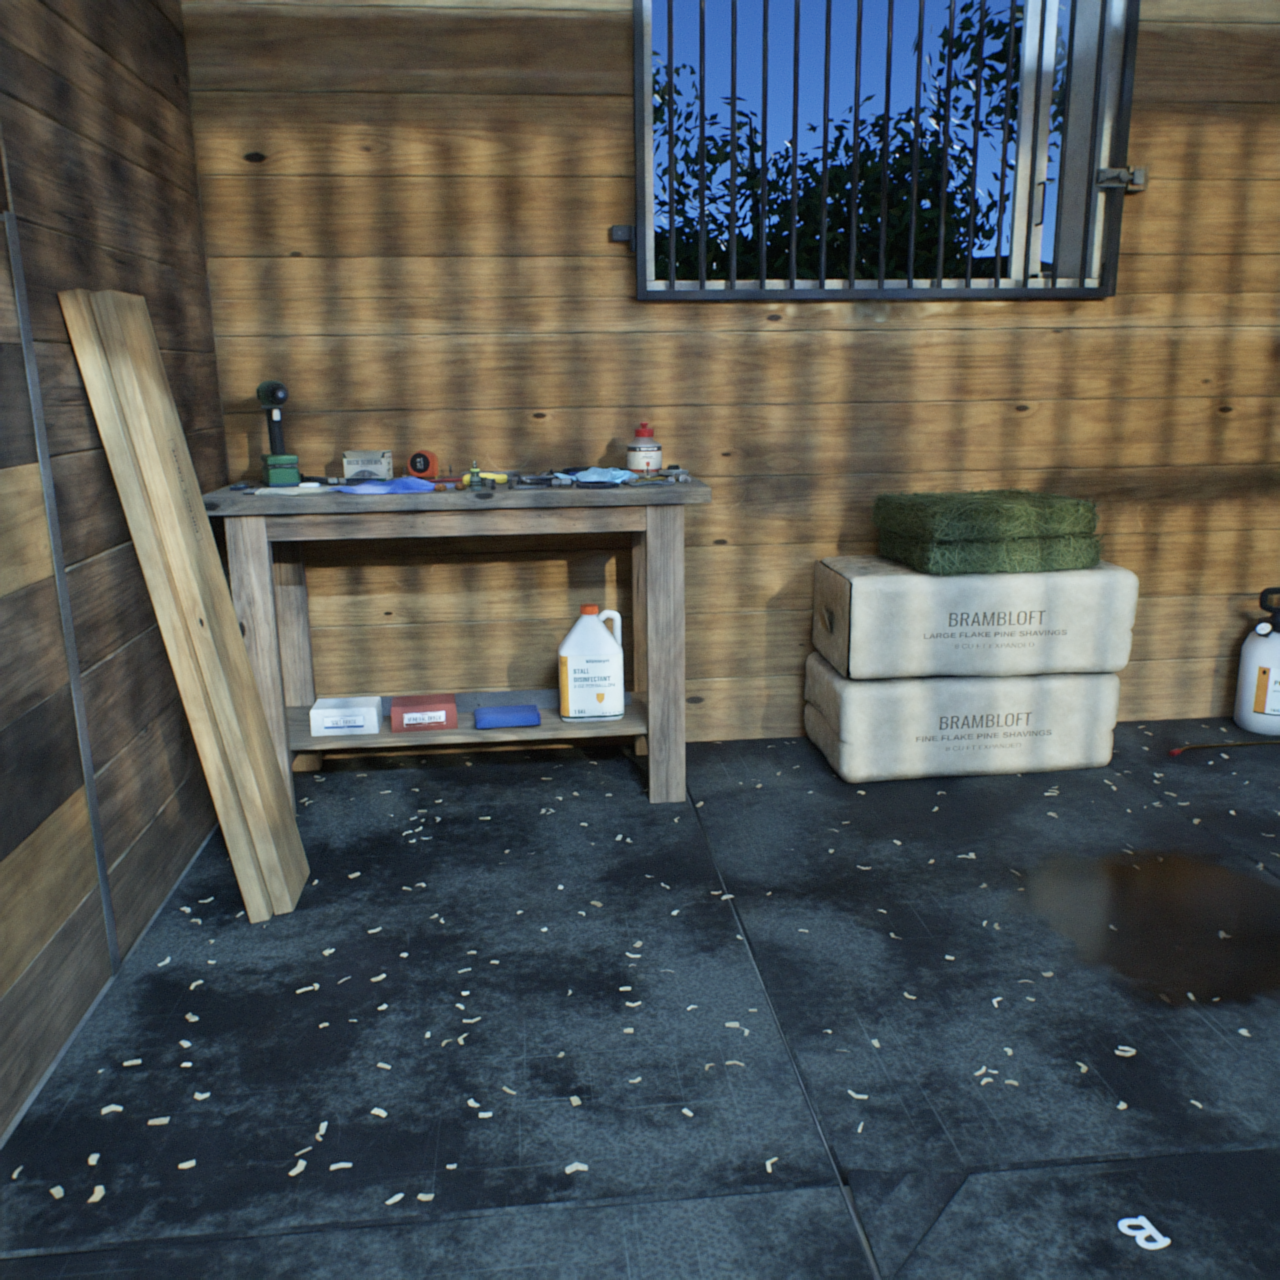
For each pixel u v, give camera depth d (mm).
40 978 1734
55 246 1886
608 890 2306
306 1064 1737
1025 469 3171
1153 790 2809
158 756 2301
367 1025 1839
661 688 2700
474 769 3022
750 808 2728
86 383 1919
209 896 2303
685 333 2965
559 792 2848
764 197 2862
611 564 3091
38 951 1733
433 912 2222
